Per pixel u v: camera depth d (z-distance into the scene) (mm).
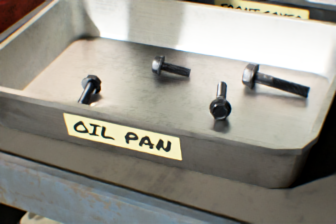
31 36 585
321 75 571
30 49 584
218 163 462
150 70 590
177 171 483
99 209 445
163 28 618
